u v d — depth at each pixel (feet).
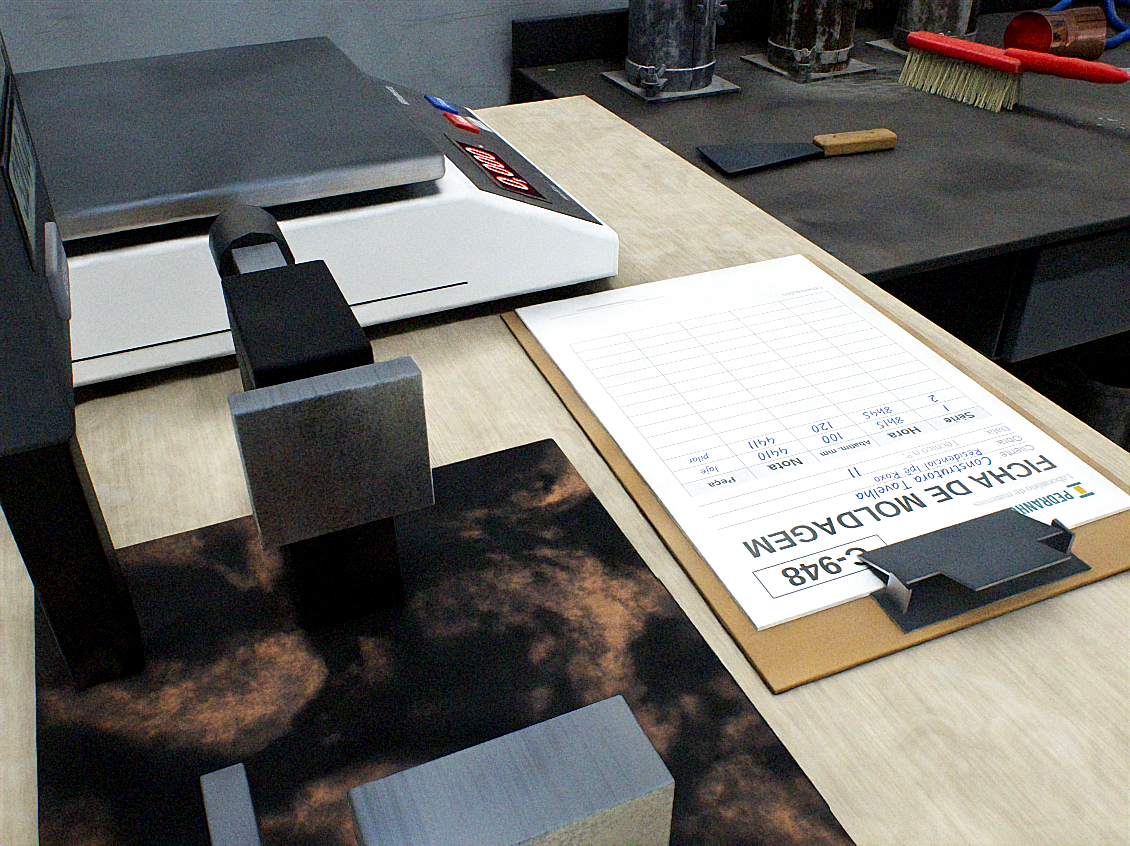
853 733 1.235
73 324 1.749
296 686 1.217
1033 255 3.148
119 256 1.725
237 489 1.640
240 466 1.691
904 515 1.547
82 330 1.761
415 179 1.859
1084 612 1.400
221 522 1.472
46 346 0.822
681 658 1.252
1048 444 1.695
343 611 1.292
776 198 3.153
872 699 1.278
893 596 1.389
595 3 4.522
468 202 1.936
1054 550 1.394
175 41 3.909
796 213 3.055
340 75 2.272
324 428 1.049
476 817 0.626
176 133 1.953
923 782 1.175
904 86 4.152
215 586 1.360
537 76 4.277
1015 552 1.405
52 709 1.186
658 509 1.576
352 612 1.299
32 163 0.993
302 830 1.055
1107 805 1.145
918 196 3.167
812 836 1.047
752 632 1.360
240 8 3.942
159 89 2.201
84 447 1.738
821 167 3.376
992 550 1.421
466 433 1.767
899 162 3.416
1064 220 3.014
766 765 1.120
